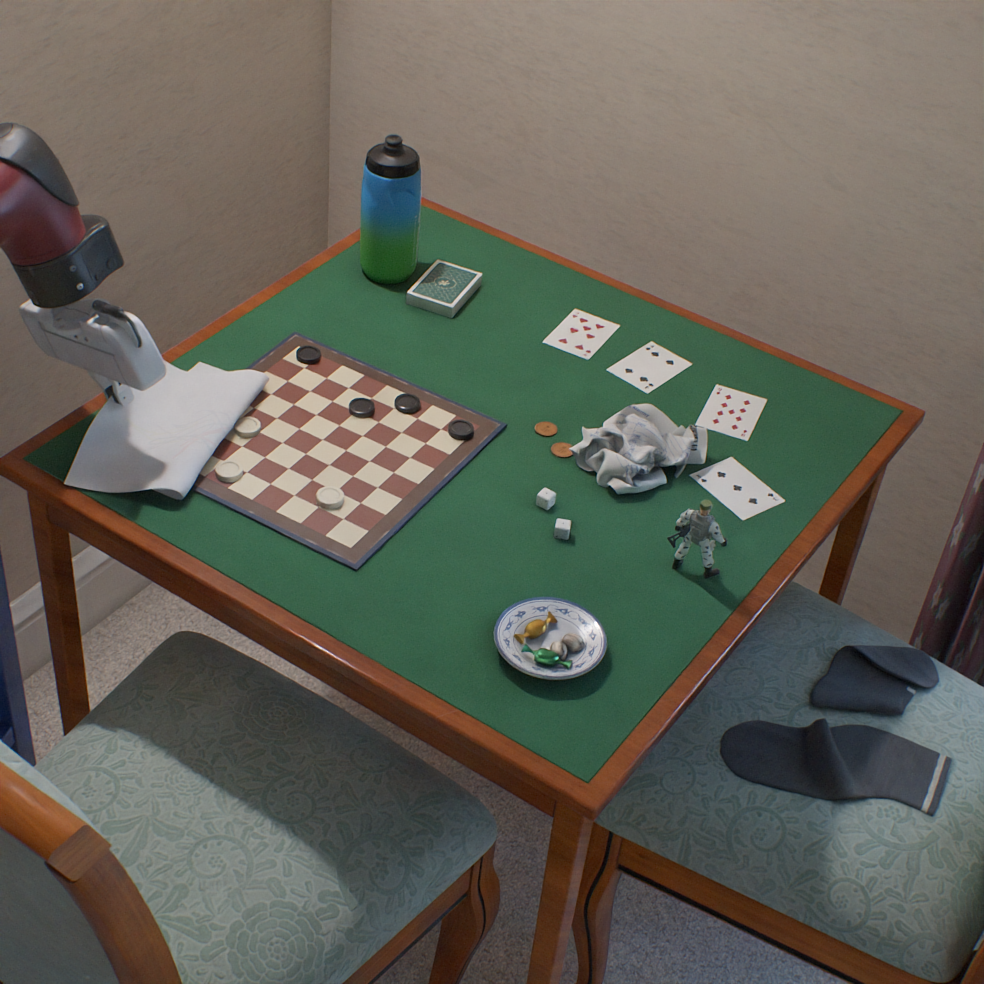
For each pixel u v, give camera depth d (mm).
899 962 1615
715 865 1674
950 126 1881
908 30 1850
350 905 1561
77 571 2398
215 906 1524
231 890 1537
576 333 1955
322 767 1660
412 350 1905
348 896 1564
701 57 2026
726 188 2106
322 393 1823
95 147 2050
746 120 2036
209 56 2159
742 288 2174
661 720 1490
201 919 1515
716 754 1718
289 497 1683
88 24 1946
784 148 2025
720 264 2175
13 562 2279
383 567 1618
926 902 1610
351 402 1802
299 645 1542
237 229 2381
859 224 2019
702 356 1939
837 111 1956
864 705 1762
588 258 2303
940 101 1873
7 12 1832
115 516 1648
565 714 1485
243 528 1647
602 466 1729
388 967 1646
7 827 994
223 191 2313
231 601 1572
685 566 1651
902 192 1962
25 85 1903
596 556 1653
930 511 2186
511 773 1448
